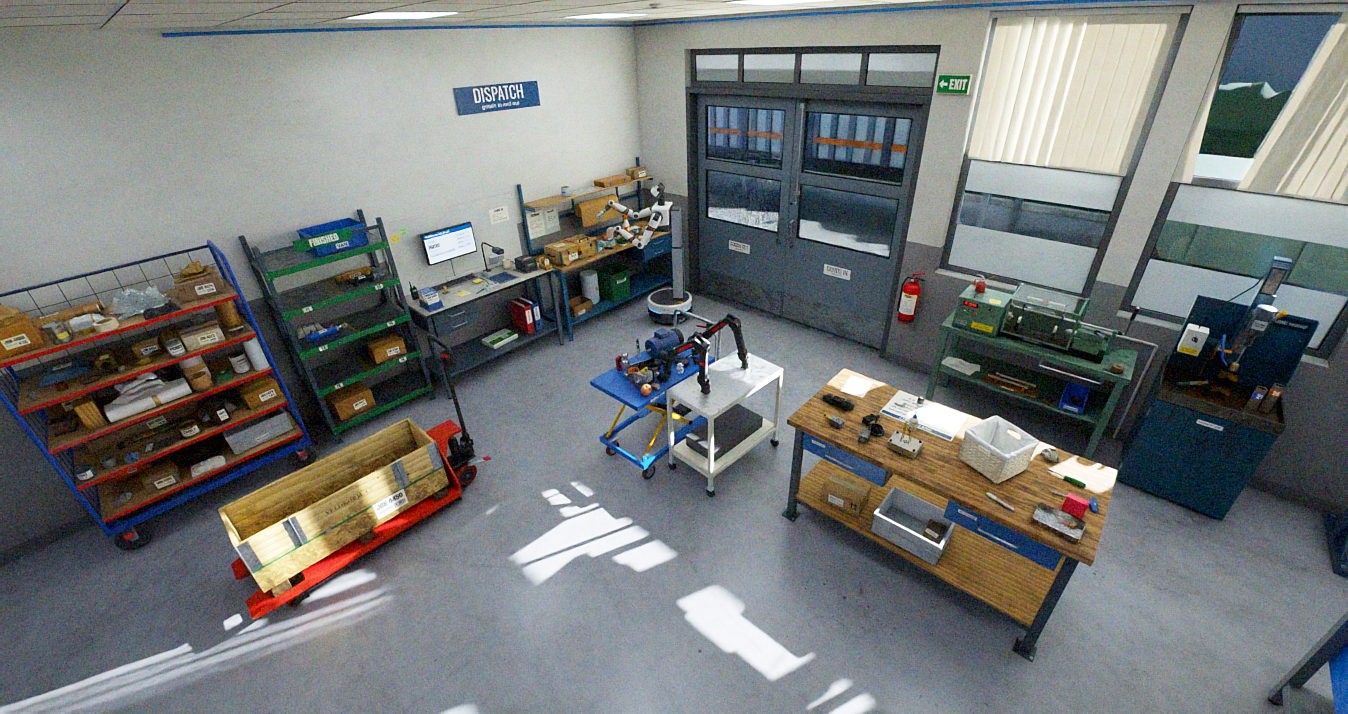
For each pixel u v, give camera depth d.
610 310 6.636
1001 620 2.971
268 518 3.324
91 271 3.404
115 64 3.193
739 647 2.901
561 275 5.588
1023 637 2.879
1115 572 3.200
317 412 4.678
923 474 2.832
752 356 4.139
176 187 3.589
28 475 3.466
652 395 3.724
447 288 5.094
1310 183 3.033
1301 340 3.241
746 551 3.451
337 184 4.312
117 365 3.315
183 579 3.376
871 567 3.311
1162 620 2.919
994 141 4.090
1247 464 3.263
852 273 5.456
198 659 2.913
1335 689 2.180
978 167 4.298
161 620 3.124
